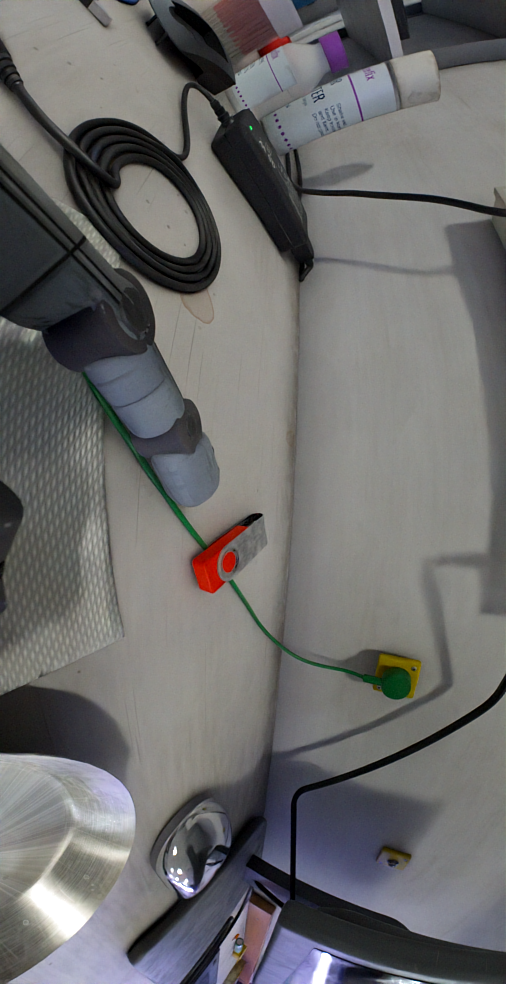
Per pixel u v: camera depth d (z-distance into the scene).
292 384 0.203
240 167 0.102
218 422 0.124
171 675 0.098
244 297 0.137
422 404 0.162
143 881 0.058
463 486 0.146
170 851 0.068
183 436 0.065
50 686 0.054
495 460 0.134
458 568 0.144
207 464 0.077
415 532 0.161
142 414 0.054
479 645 0.129
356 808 0.150
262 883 0.119
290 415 0.201
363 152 0.178
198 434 0.074
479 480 0.140
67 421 0.061
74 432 0.063
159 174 0.069
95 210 0.050
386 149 0.162
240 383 0.139
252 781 0.168
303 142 0.150
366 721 0.163
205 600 0.119
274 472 0.179
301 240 0.162
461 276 0.140
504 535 0.129
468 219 0.130
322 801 0.168
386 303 0.175
